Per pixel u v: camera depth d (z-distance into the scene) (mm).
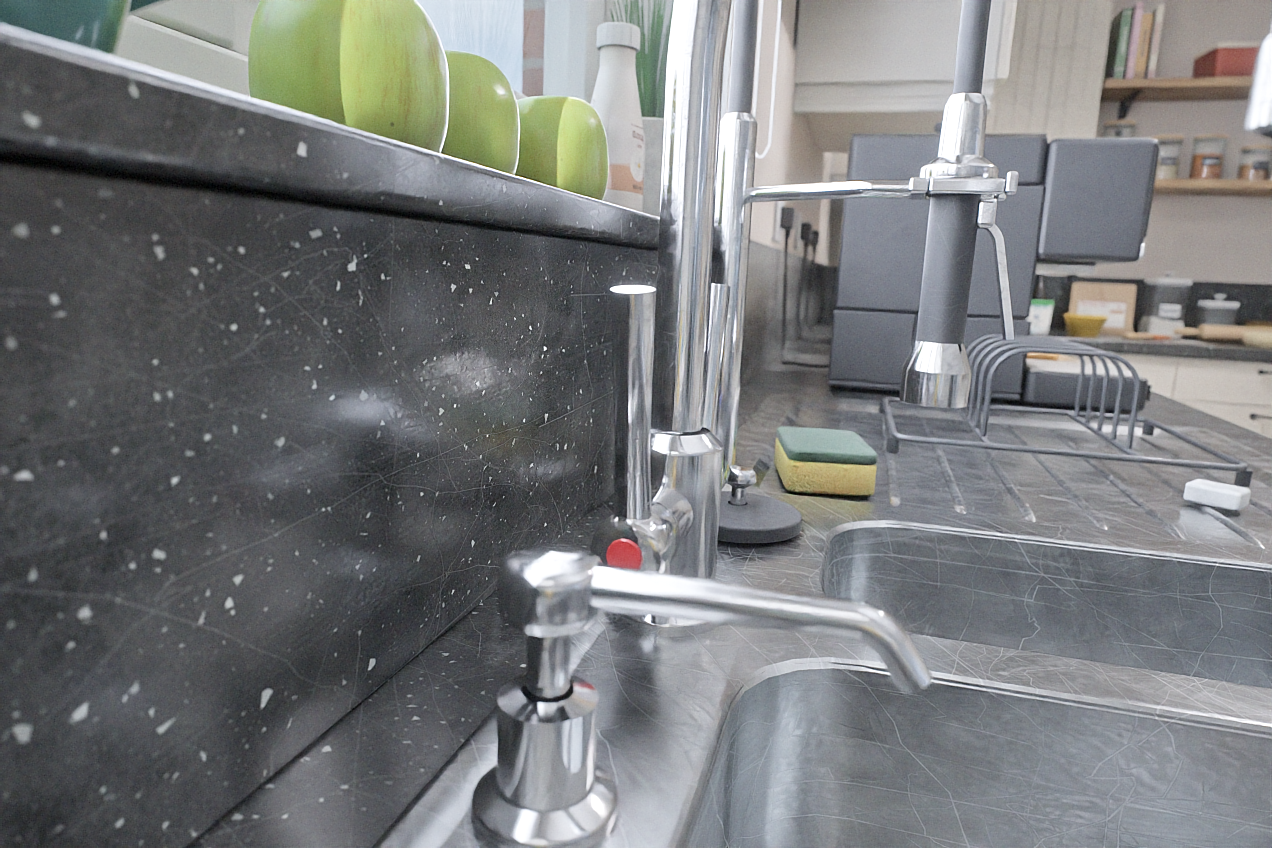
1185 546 497
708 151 325
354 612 276
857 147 1059
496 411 370
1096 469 724
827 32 1519
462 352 333
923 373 458
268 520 231
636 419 279
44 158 156
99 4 196
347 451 264
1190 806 302
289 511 239
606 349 520
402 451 296
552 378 433
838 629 196
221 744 221
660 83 793
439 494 326
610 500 550
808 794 339
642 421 280
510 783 219
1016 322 1040
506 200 323
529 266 391
